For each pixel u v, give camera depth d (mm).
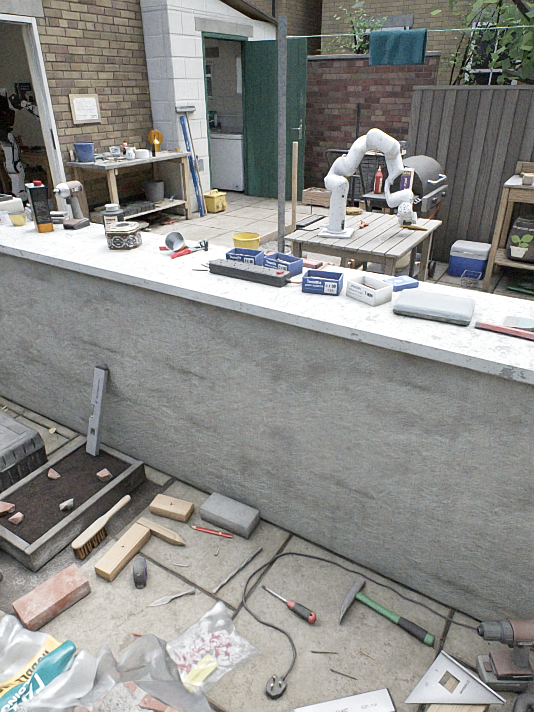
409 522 1580
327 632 1562
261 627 1579
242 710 1370
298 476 1767
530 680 1381
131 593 1688
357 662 1480
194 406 1915
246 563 1785
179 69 5877
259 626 1582
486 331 1279
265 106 6982
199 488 2132
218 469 1998
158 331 1845
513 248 3989
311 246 2936
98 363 2140
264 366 1639
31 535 1802
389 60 2274
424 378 1346
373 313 1394
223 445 1919
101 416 2142
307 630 1569
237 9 6735
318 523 1812
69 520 1845
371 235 2963
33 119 7160
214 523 1937
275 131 7062
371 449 1540
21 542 1760
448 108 4209
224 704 1384
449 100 4181
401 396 1406
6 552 1845
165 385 1957
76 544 1785
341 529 1761
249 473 1908
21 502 1944
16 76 6988
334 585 1709
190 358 1812
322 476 1706
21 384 2592
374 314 1390
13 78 7035
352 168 2797
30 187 2070
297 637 1549
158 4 5542
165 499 2005
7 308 2351
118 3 5426
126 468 2115
